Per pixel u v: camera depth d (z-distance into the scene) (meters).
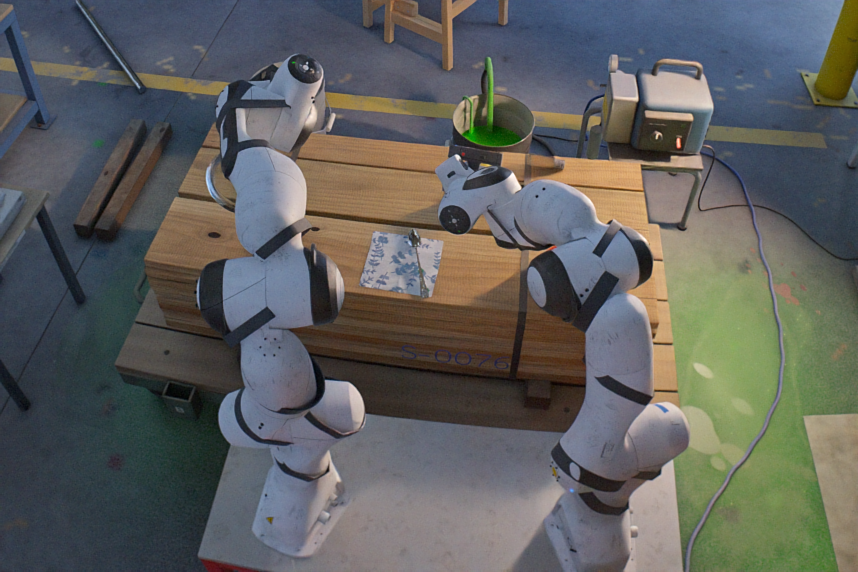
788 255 2.583
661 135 2.462
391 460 1.478
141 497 1.878
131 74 3.473
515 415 1.789
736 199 2.832
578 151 2.967
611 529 1.245
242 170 1.176
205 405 2.140
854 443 1.942
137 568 1.704
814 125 3.183
